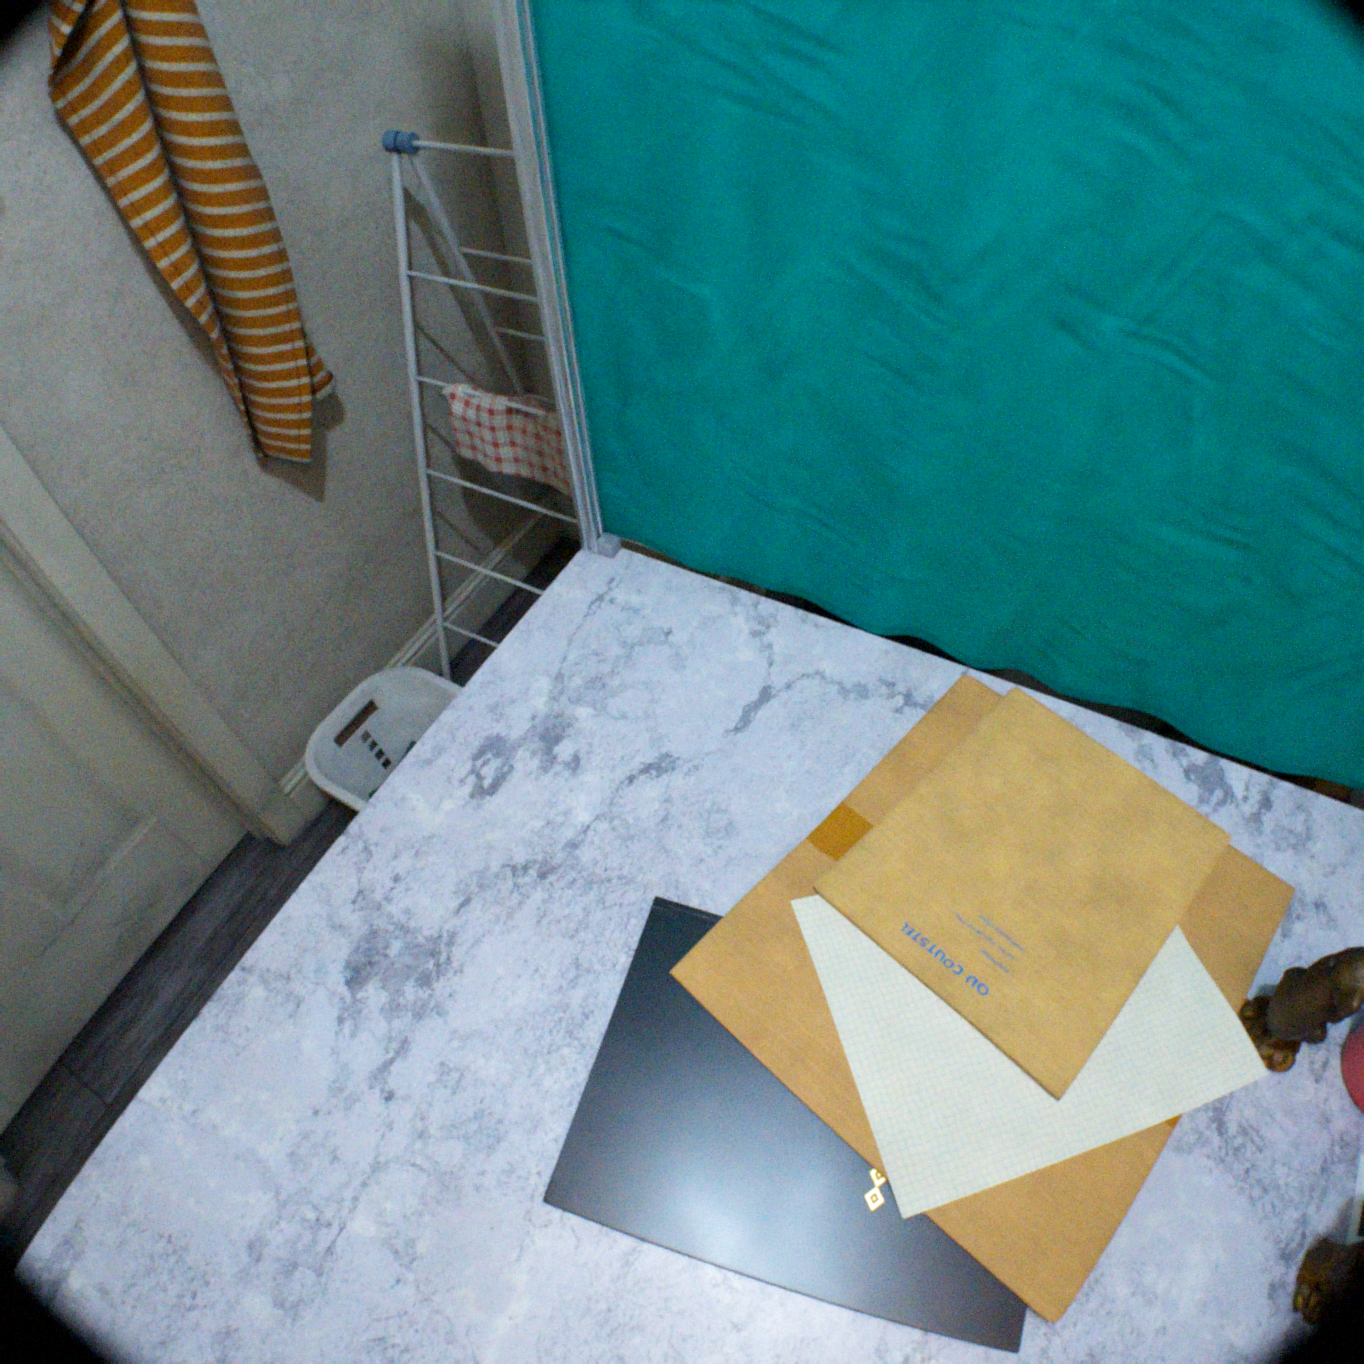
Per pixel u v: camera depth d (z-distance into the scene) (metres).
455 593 1.821
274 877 1.543
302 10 0.981
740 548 0.783
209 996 1.392
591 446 0.756
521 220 1.498
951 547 0.667
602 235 0.600
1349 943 0.560
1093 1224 0.446
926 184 0.468
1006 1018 0.521
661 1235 0.455
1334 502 0.486
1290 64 0.337
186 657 1.225
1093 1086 0.497
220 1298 0.436
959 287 0.498
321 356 1.261
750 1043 0.523
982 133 0.427
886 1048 0.517
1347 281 0.391
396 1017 0.553
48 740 1.134
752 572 0.801
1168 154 0.390
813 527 0.723
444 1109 0.514
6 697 1.051
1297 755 0.636
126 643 1.100
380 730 1.611
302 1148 0.497
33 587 1.001
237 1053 0.535
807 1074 0.509
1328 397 0.443
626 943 0.585
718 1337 0.430
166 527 1.115
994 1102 0.493
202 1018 0.550
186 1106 0.511
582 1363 0.422
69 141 0.794
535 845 0.636
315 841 1.593
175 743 1.314
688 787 0.666
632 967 0.560
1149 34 0.359
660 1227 0.457
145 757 1.303
